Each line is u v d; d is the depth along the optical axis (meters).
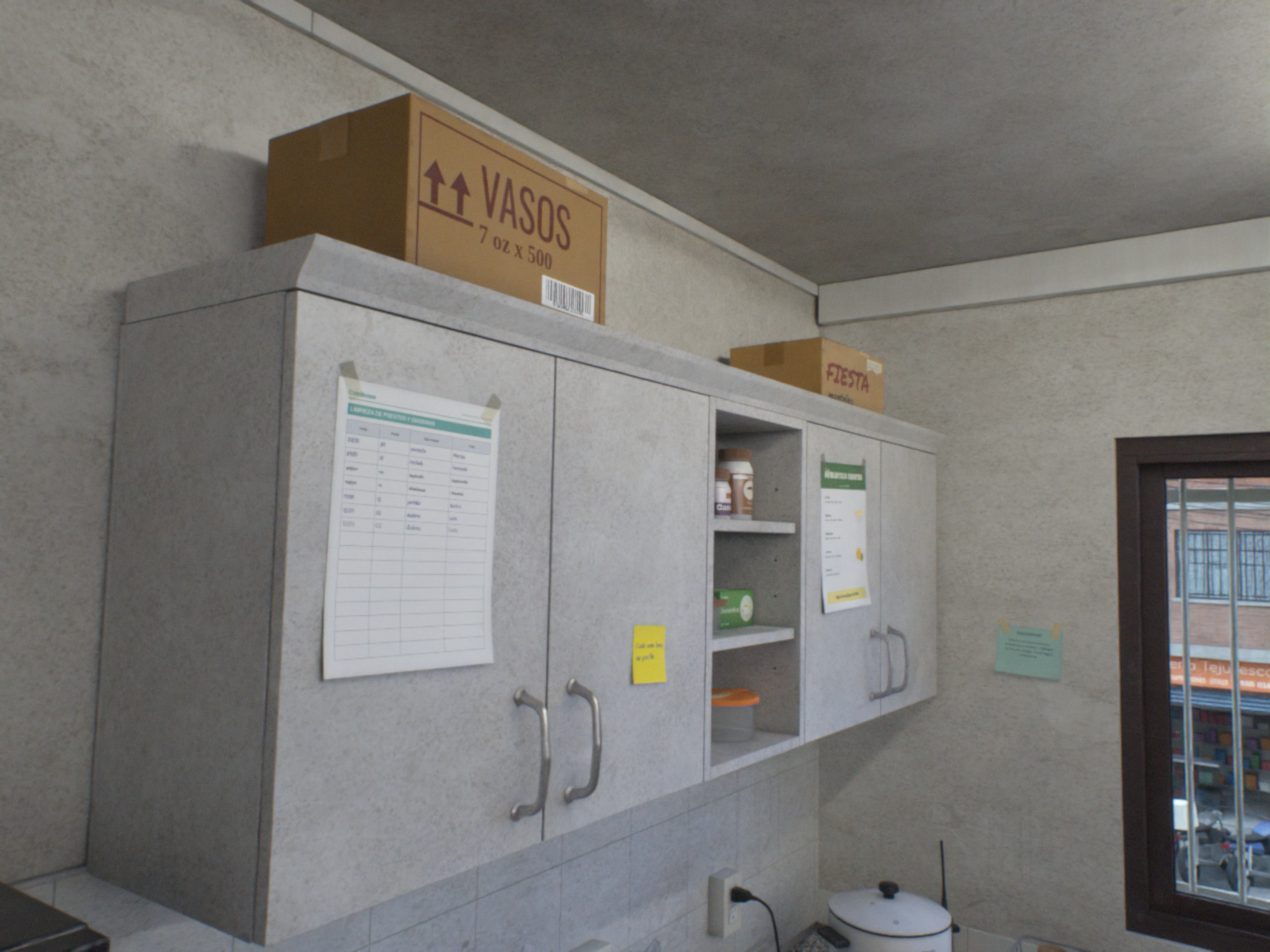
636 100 1.471
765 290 2.283
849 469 1.869
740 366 2.031
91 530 1.017
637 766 1.269
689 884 1.937
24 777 0.963
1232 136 1.571
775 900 2.237
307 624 0.860
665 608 1.332
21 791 0.960
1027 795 2.157
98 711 1.009
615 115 1.525
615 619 1.236
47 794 0.979
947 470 2.307
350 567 0.898
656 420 1.323
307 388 0.865
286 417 0.857
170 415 0.967
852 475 1.881
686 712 1.370
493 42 1.310
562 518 1.153
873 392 2.100
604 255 1.292
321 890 0.867
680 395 1.375
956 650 2.267
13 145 0.967
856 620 1.882
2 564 0.950
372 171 1.028
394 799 0.936
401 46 1.327
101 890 1.013
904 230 2.054
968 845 2.224
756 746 1.573
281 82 1.217
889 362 2.410
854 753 2.396
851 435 1.883
